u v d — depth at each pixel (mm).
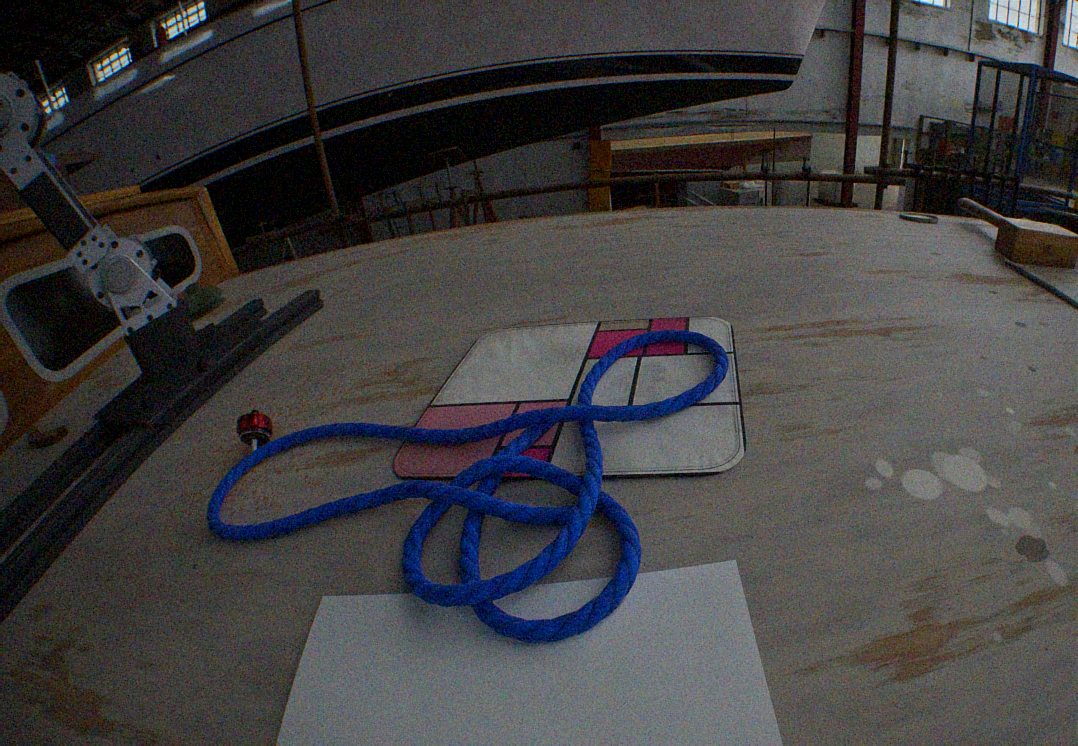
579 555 250
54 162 383
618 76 5766
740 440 324
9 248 263
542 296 537
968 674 191
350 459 306
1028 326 482
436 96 4746
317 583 217
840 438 329
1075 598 216
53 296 666
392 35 3802
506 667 193
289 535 243
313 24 3176
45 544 160
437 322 494
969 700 181
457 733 164
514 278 593
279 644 181
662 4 5095
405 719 165
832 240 708
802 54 6371
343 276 689
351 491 280
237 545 229
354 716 160
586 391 353
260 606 197
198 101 2869
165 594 183
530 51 4877
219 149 3433
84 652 127
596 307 506
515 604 221
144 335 308
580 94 5789
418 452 311
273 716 149
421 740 159
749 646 207
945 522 266
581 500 252
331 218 2308
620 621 217
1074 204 7011
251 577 211
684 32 5549
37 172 147
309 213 5502
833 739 173
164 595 183
